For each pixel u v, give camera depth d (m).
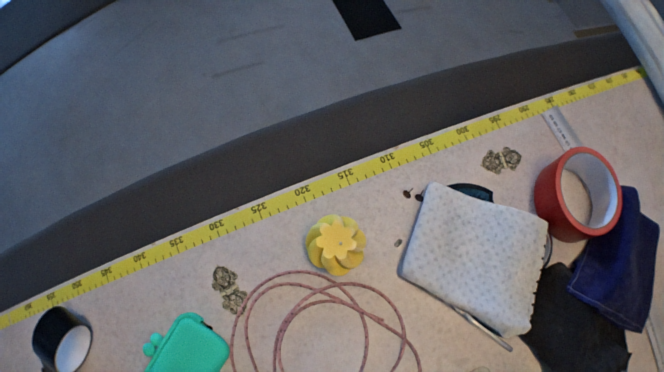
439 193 0.407
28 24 1.564
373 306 0.393
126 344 0.376
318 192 0.419
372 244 0.408
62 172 1.357
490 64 1.493
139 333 0.380
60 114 1.421
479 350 0.384
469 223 0.401
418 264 0.382
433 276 0.380
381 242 0.408
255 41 1.498
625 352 0.341
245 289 0.395
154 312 0.386
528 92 1.468
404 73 1.472
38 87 1.459
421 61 1.489
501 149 0.436
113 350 0.373
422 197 0.411
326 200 0.418
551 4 1.619
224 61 1.474
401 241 0.391
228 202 1.335
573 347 0.348
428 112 1.428
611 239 0.371
